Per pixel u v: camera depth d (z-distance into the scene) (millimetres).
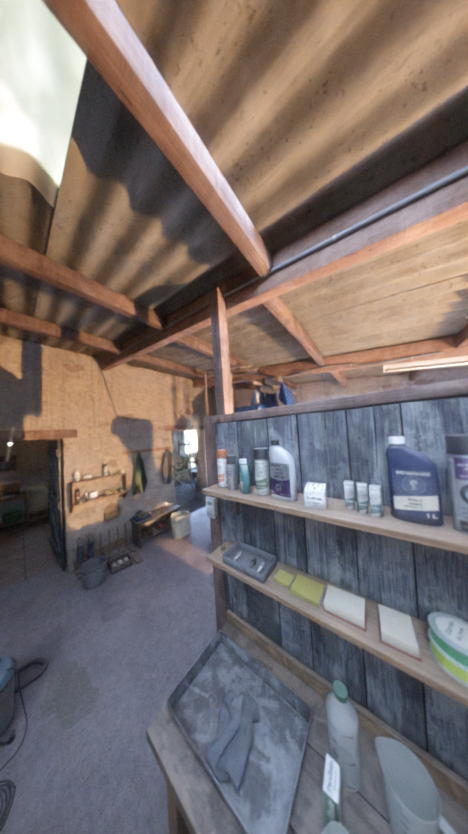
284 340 2255
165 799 877
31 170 737
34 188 802
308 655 733
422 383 3305
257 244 899
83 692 1291
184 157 567
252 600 911
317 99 535
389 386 3623
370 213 749
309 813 461
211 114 576
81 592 2206
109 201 809
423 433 525
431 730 505
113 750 1035
